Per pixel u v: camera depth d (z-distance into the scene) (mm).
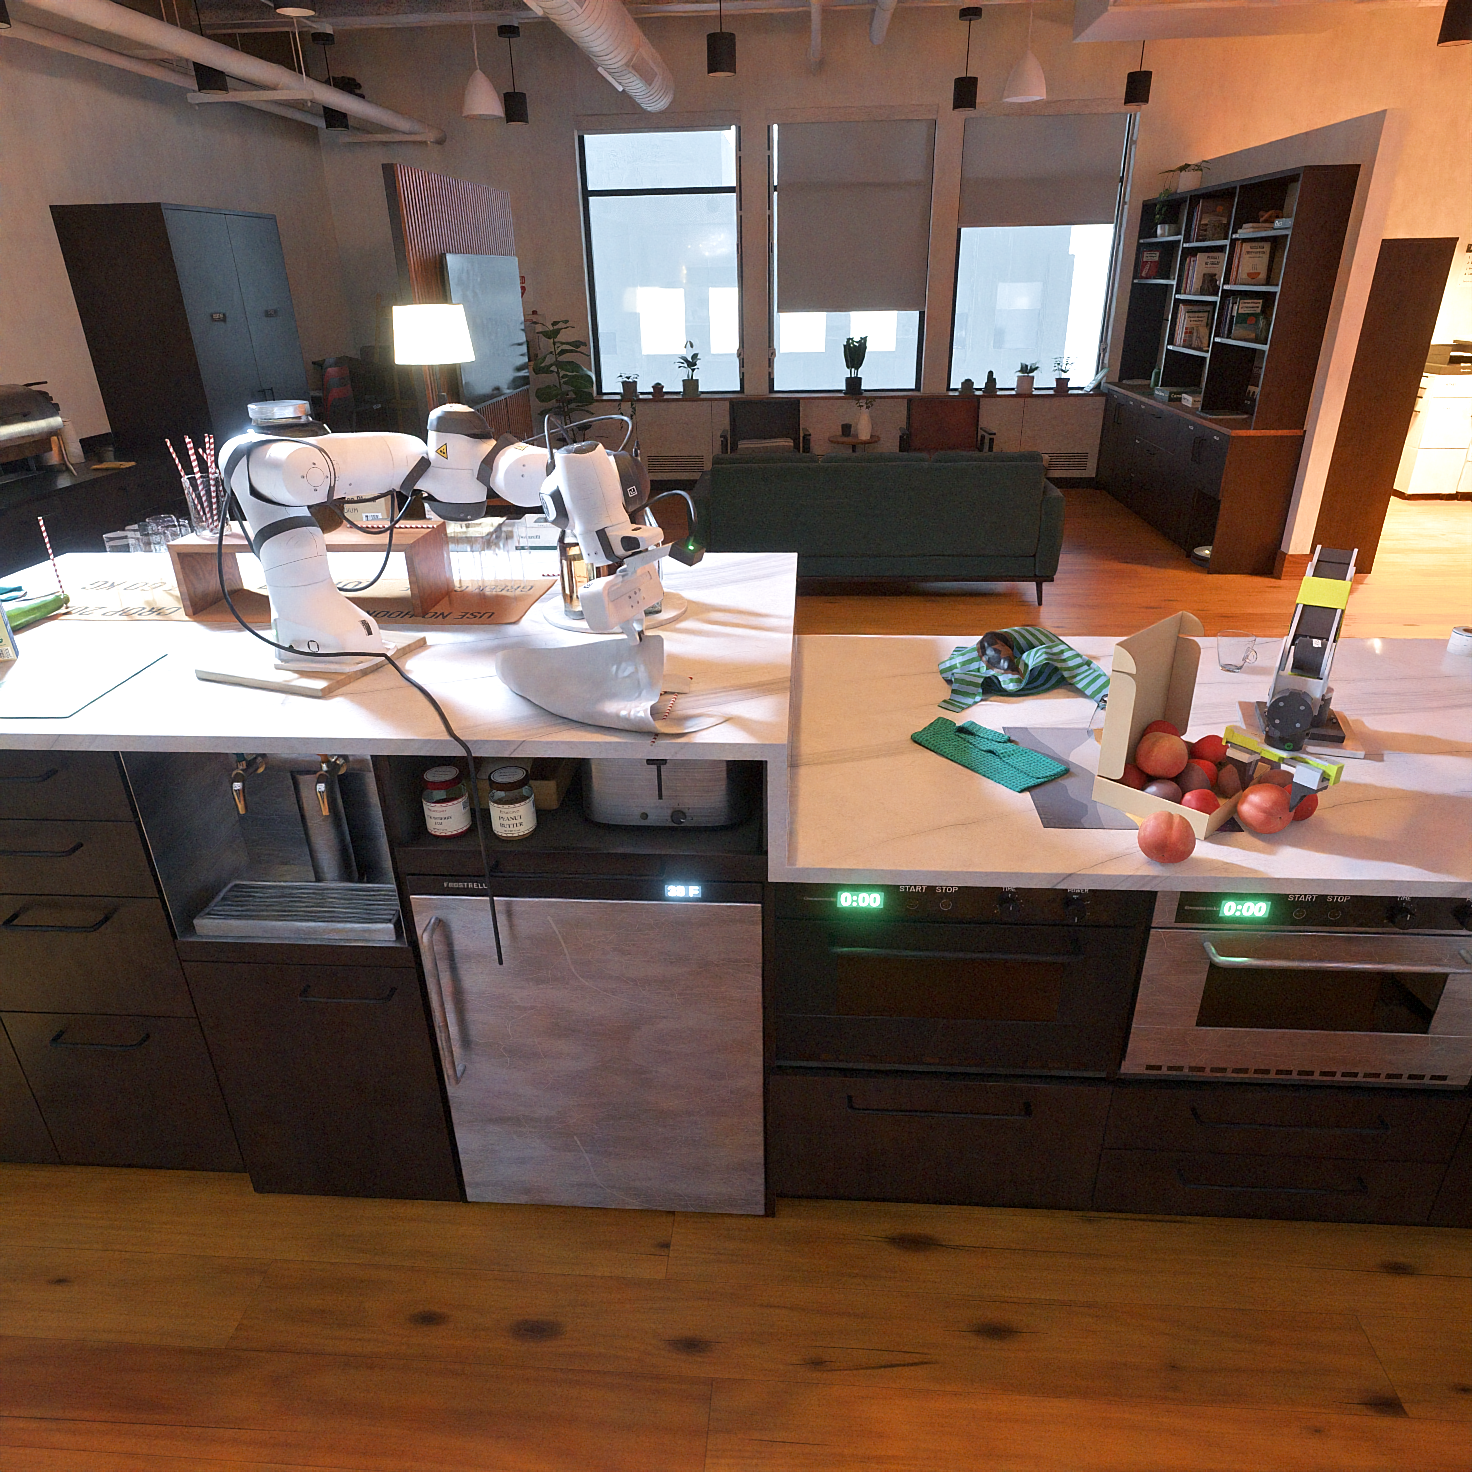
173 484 5279
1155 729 1801
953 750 1936
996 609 5515
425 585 2093
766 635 1939
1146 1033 1706
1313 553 5980
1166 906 1596
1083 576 6071
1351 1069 1709
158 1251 1948
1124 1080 1893
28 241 4959
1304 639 1533
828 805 1767
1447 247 5255
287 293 6277
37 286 5021
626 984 1739
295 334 6381
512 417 6950
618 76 5796
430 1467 1585
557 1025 1790
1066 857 1597
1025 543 5358
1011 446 8348
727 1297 1838
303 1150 1975
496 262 6263
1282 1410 1639
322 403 7387
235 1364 1741
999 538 5356
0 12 3711
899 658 2429
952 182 7687
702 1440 1614
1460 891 1522
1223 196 6678
